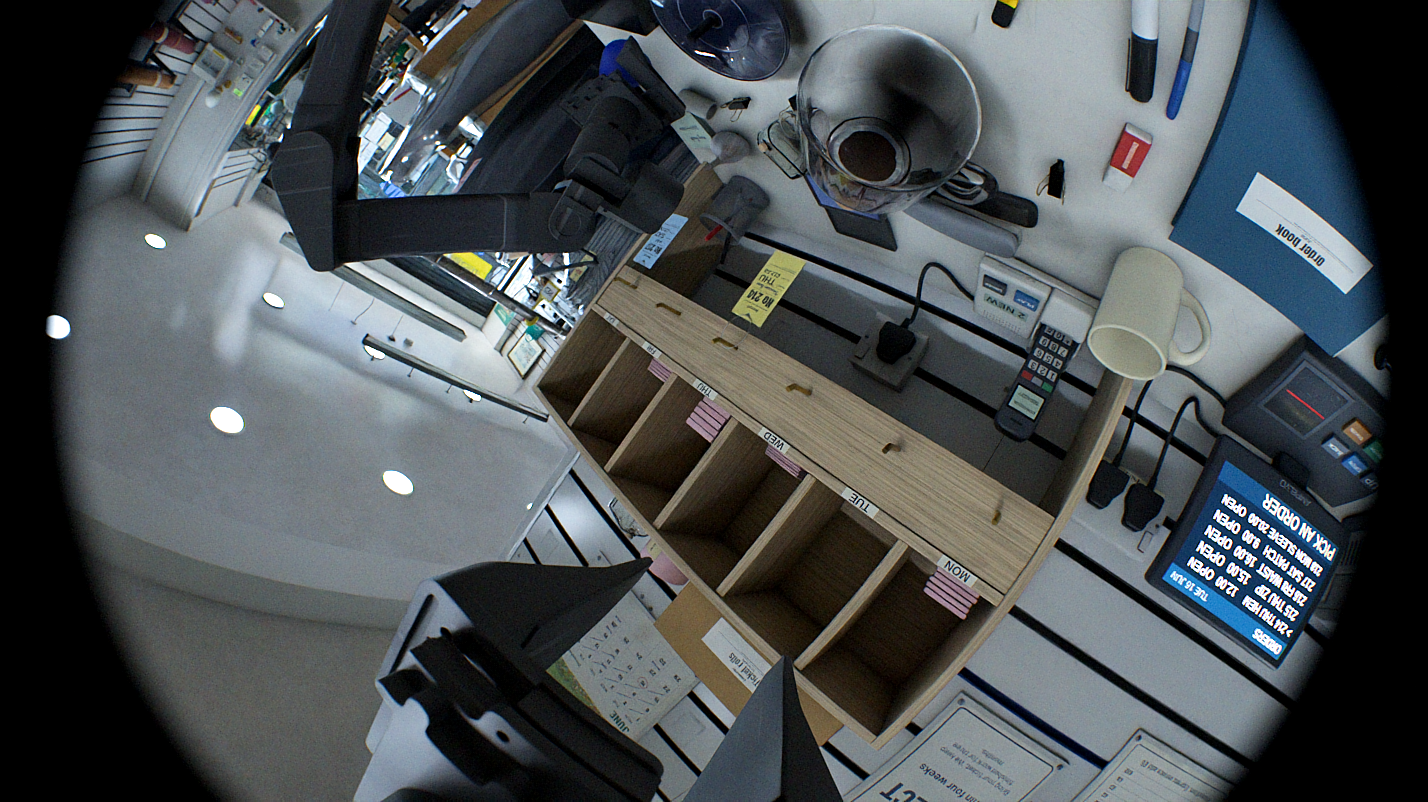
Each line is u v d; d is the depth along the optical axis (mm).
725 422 535
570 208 363
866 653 455
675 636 443
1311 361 119
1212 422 304
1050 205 311
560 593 91
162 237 1284
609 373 639
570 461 844
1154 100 149
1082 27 150
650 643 603
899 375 558
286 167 209
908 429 398
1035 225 341
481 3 1344
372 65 487
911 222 507
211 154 1542
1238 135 101
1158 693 237
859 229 610
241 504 1016
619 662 612
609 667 616
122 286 783
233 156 1867
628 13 383
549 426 4963
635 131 416
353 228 271
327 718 670
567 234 372
